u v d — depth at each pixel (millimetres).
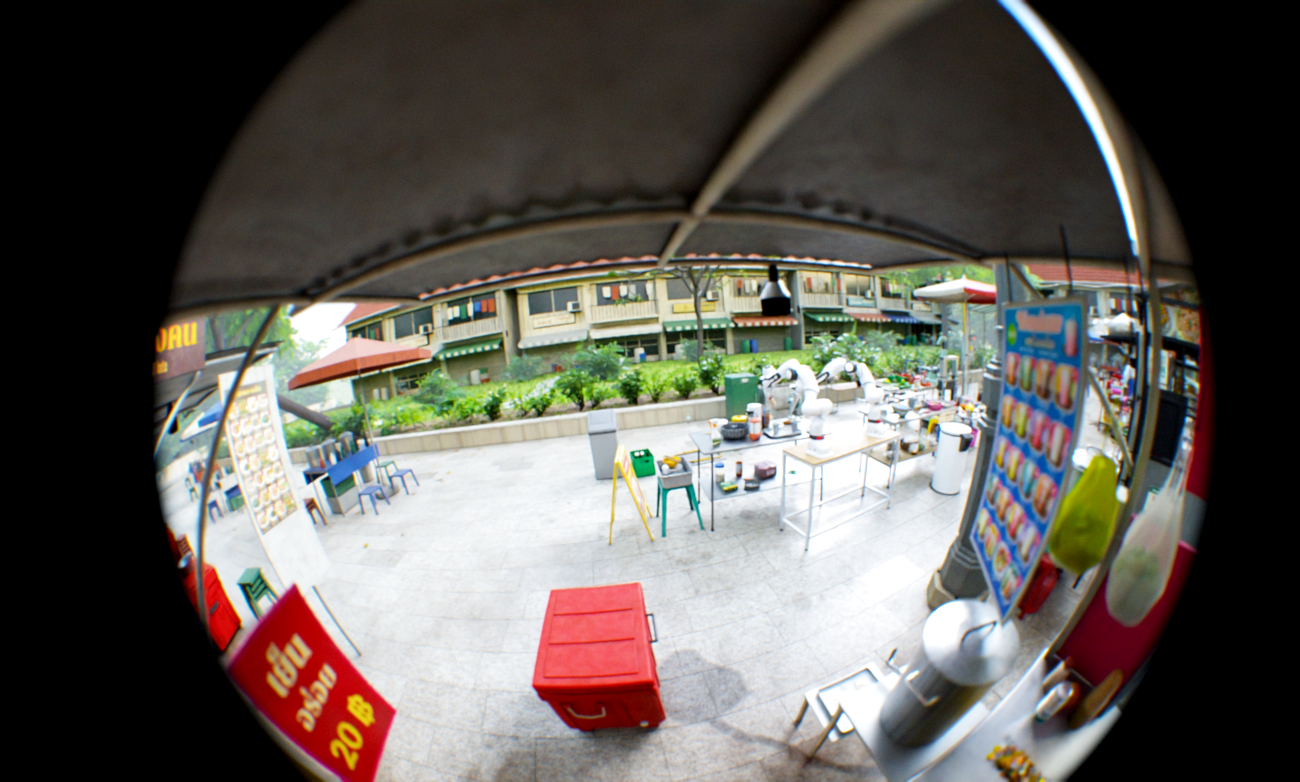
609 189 385
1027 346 436
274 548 595
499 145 220
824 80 127
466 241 404
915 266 848
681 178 389
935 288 4016
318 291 364
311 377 1963
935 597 1386
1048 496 331
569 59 124
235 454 435
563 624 1146
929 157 225
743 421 2982
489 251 574
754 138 226
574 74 142
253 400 606
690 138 272
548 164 280
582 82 153
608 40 111
